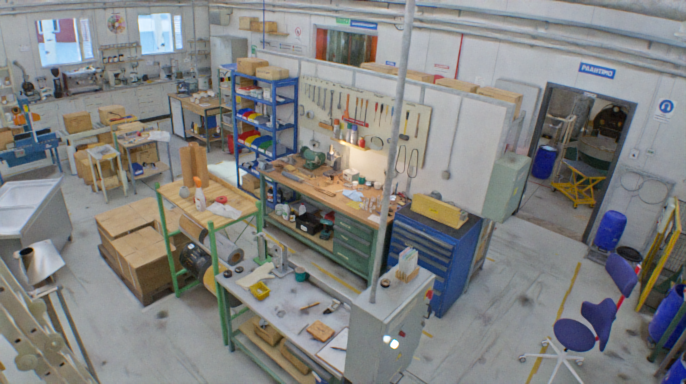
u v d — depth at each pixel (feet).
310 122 15.981
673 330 10.377
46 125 22.592
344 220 13.041
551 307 13.339
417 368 10.740
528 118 16.939
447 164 12.646
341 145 15.468
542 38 15.987
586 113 26.450
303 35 24.935
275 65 16.521
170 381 9.636
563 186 22.443
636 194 15.361
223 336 10.771
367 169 14.973
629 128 14.791
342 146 15.449
